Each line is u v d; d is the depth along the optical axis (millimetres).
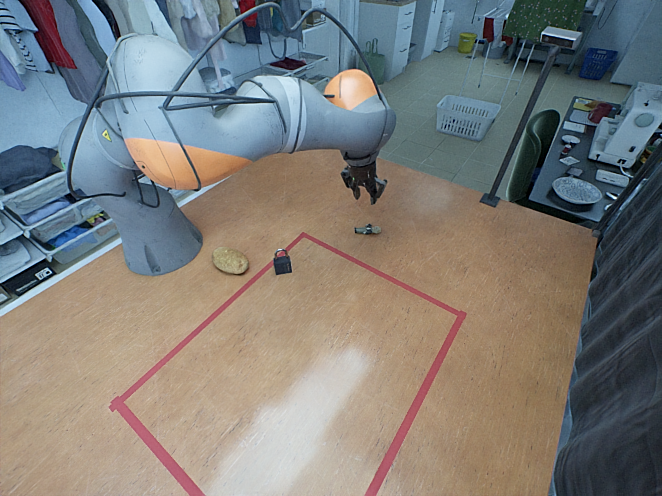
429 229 1127
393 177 1353
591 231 1115
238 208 1215
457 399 731
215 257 971
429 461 648
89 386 756
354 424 696
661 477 407
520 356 801
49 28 1603
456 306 905
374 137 670
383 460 650
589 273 985
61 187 1994
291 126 574
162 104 448
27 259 1969
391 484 622
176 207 974
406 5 4088
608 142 1674
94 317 887
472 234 1108
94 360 800
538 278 972
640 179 947
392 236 1104
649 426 449
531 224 1142
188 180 505
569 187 1554
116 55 457
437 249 1059
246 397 737
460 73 4820
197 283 967
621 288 751
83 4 1585
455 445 667
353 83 665
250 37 2544
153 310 901
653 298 596
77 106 2185
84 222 2508
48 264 2078
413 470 638
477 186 2809
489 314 886
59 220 2023
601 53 4743
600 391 631
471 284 958
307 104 581
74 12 1561
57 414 714
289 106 560
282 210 1205
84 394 743
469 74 4788
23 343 834
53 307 910
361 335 844
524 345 821
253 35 2529
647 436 445
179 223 981
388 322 870
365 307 904
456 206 1215
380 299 923
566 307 900
